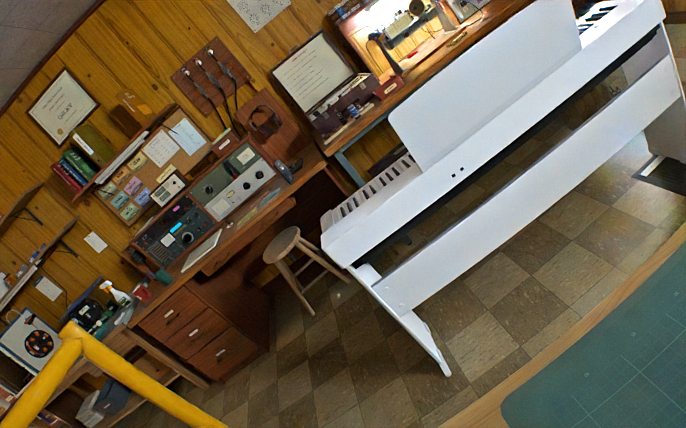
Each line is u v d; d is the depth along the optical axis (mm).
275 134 2226
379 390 1449
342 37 2162
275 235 2557
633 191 1332
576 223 1427
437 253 1118
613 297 279
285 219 2530
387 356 1568
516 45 852
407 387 1375
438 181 1007
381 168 2123
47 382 977
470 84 877
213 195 2135
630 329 248
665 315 236
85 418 2430
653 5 892
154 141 2238
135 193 2323
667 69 994
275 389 1865
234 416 1892
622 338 248
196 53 2109
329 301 2191
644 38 942
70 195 2248
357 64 2331
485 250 1141
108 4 1916
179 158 2307
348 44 2164
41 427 2172
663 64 987
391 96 1758
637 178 1360
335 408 1516
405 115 873
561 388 253
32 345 2116
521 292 1368
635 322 249
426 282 1153
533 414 252
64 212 2276
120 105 2132
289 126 2226
